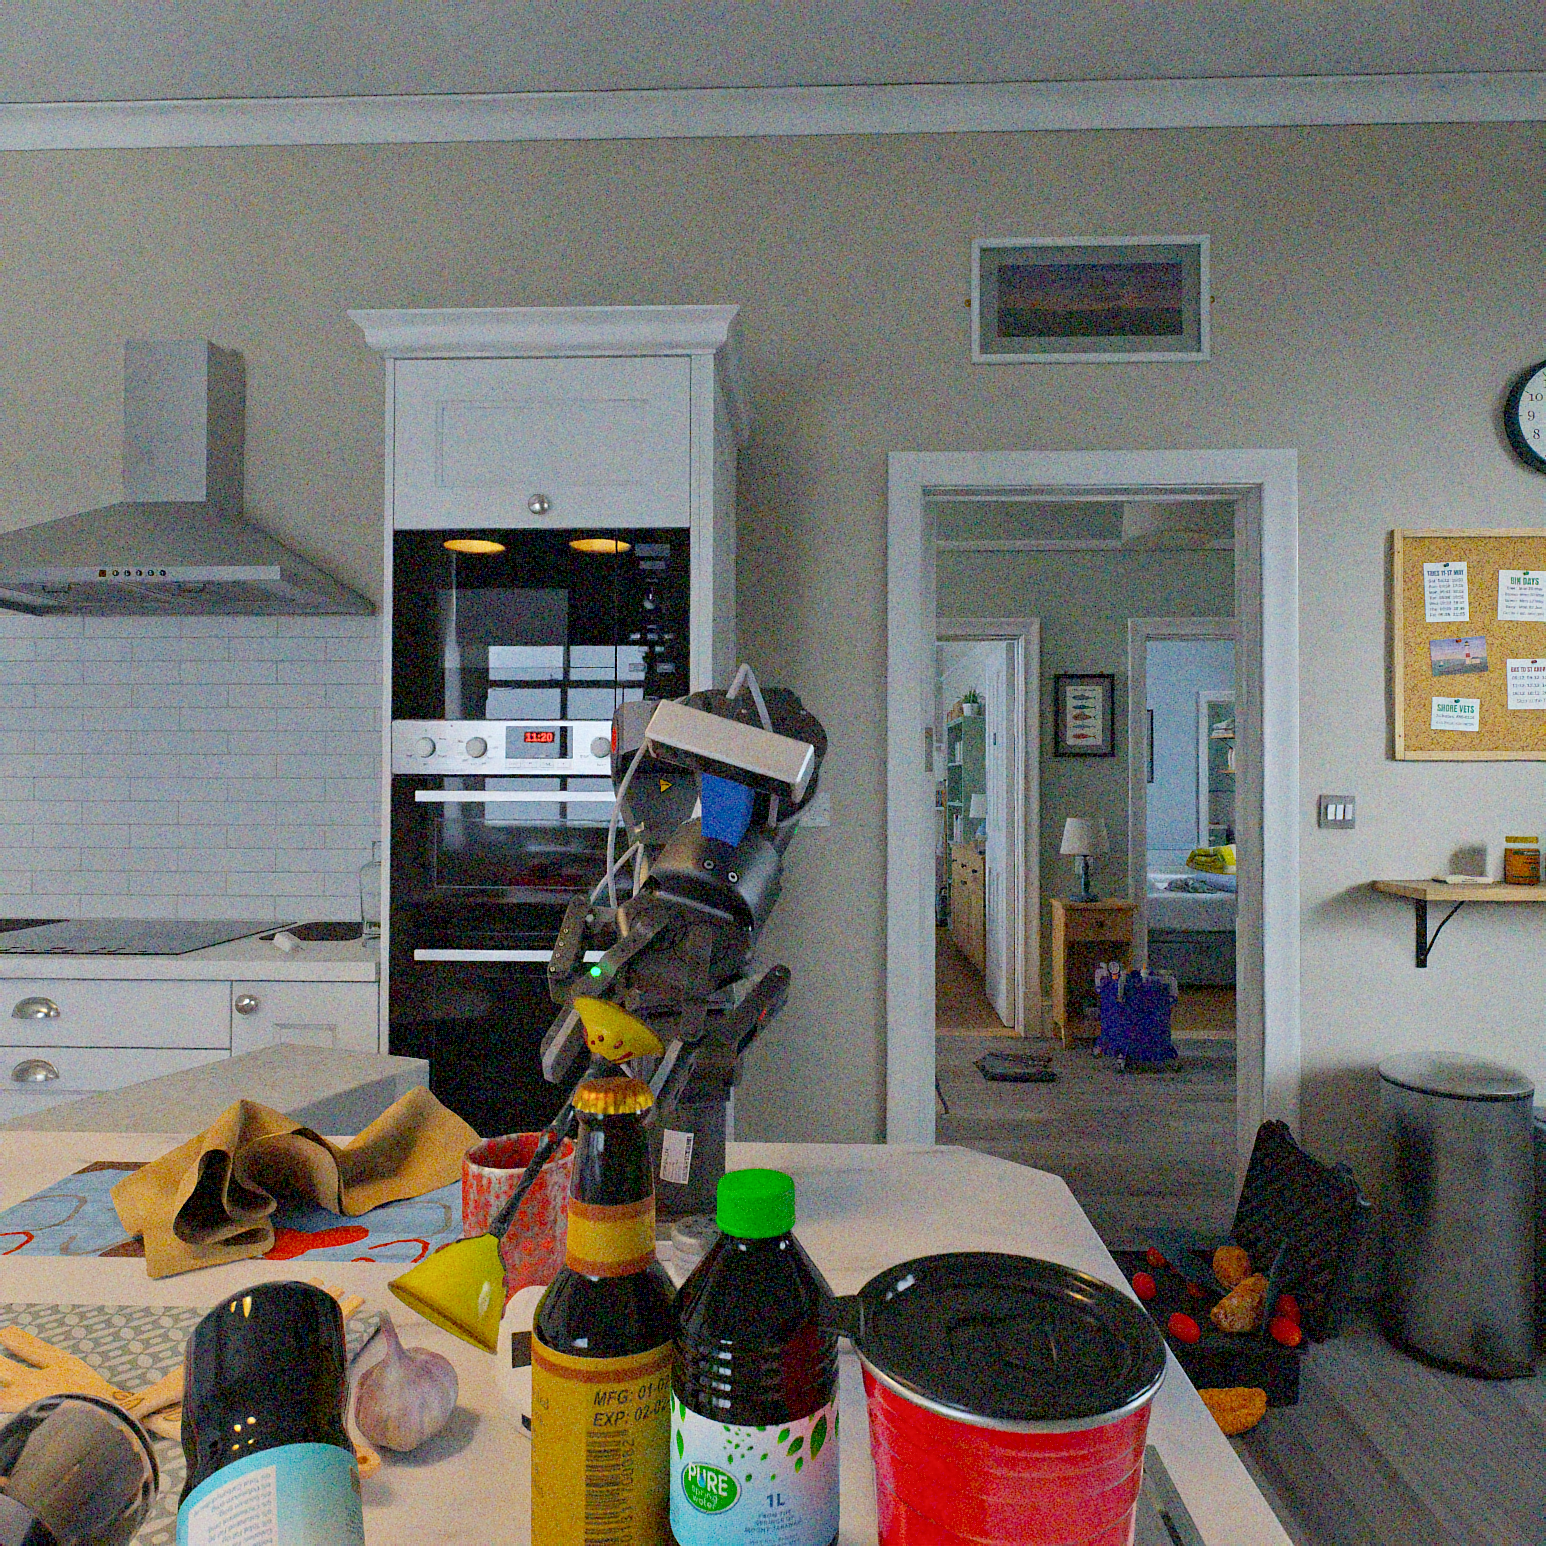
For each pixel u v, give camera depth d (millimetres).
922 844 2813
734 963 597
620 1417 403
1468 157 2724
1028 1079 4594
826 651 2764
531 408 2167
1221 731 11088
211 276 2841
